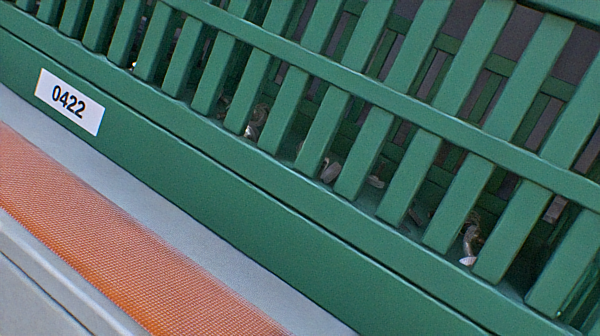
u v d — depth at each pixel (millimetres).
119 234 206
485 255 192
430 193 481
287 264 228
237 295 201
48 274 168
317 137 222
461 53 192
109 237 201
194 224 247
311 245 222
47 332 170
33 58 302
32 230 183
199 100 250
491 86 455
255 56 234
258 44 232
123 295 170
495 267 190
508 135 186
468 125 192
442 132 196
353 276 214
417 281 201
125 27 271
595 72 172
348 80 213
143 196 252
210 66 246
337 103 217
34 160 236
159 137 260
